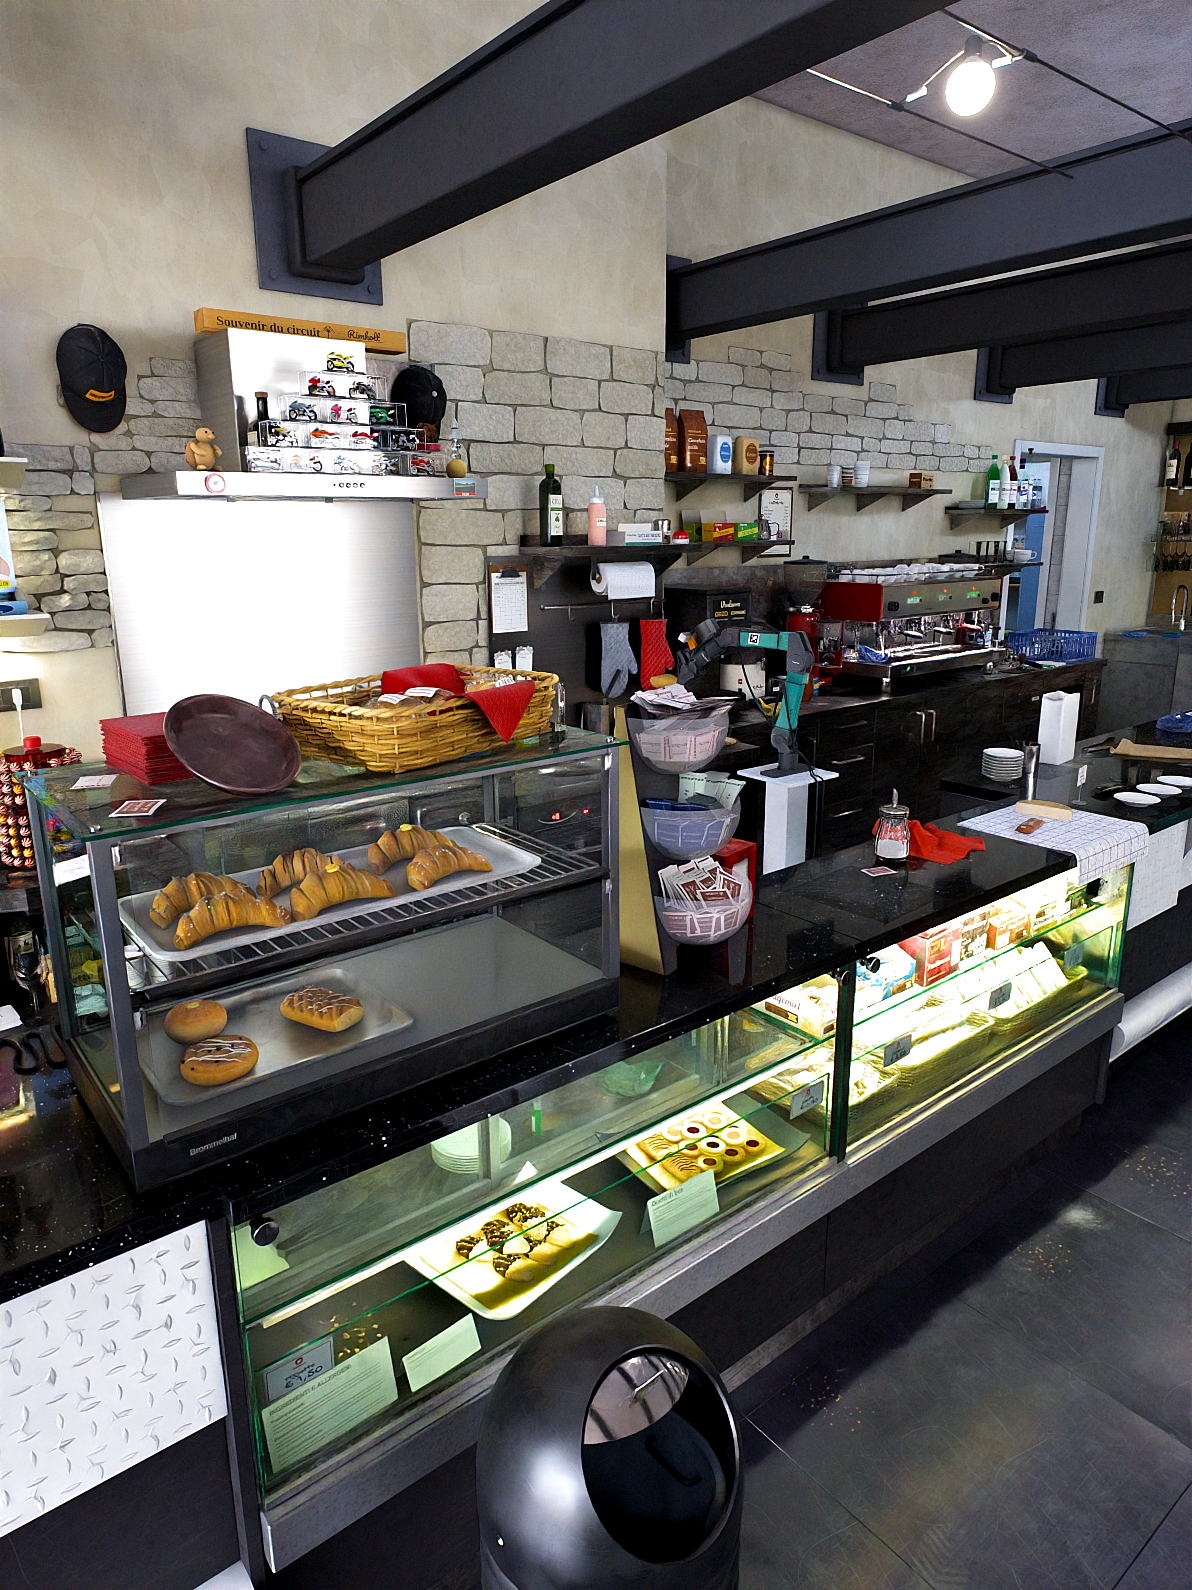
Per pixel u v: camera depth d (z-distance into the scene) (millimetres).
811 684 4461
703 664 3440
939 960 2260
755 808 3840
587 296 3614
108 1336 1151
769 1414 1977
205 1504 1303
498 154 2139
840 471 5094
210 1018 1383
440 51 3117
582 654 3877
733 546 4377
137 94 2639
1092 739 3626
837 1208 2093
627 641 3926
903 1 1485
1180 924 3046
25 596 2682
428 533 3380
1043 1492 1814
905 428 5345
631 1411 1123
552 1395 1139
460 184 2265
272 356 2705
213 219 2807
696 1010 1628
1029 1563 1691
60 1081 1434
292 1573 1387
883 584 4607
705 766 3628
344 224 2698
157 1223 1159
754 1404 1999
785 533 4599
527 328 3486
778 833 3378
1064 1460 1875
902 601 4700
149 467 2822
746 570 4792
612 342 3718
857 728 4497
